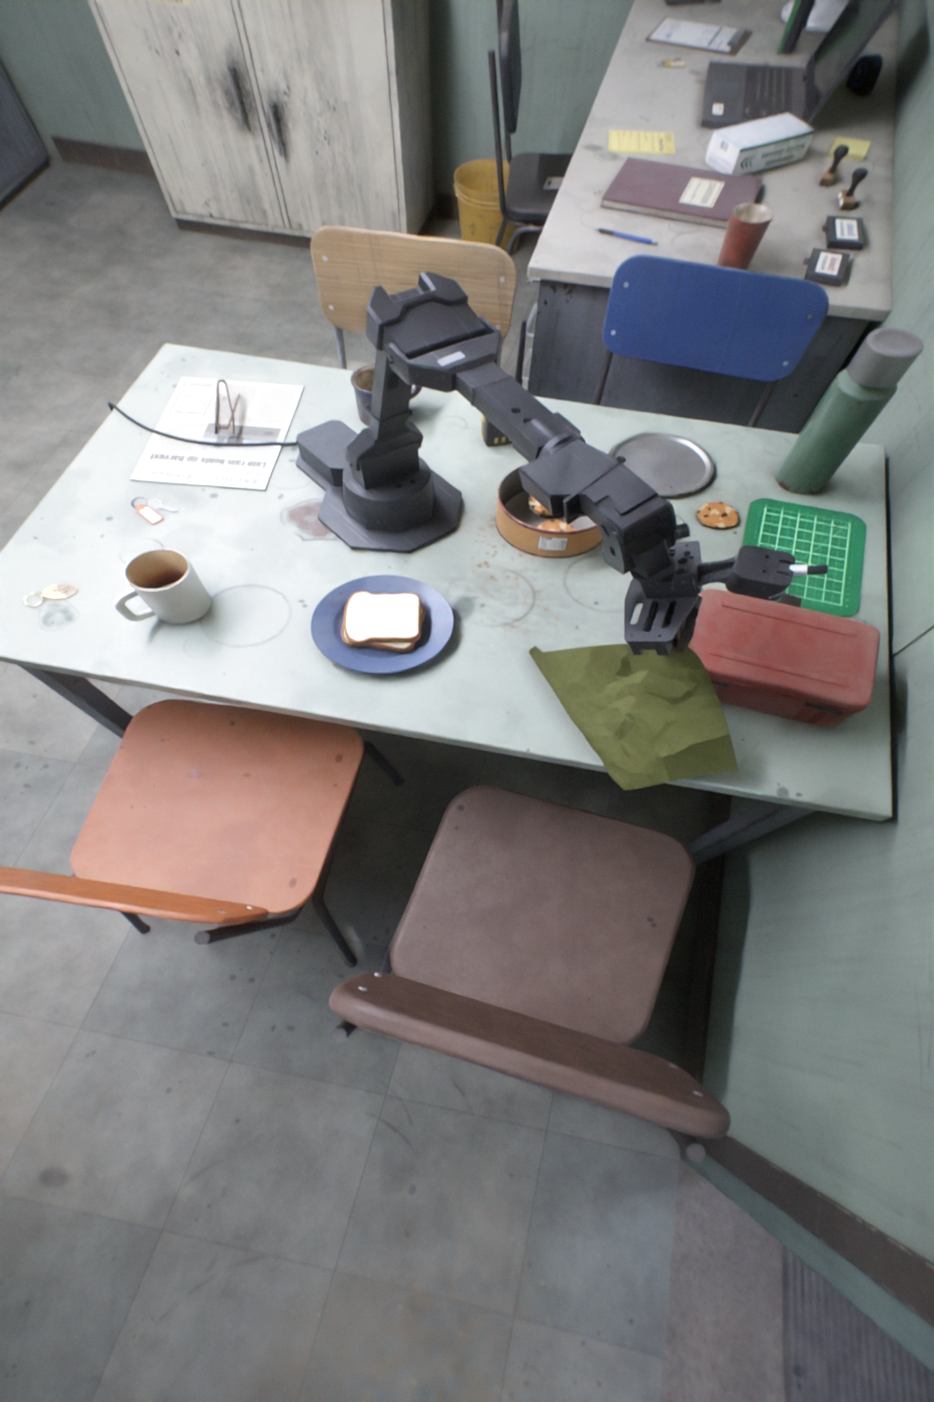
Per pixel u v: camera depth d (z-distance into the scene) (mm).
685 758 841
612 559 621
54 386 2279
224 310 2498
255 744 1191
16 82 2724
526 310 2538
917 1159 690
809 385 1571
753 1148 1015
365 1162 1264
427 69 2372
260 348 2399
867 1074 797
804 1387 1138
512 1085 1328
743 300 1310
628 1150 1281
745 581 584
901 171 1563
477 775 1641
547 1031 768
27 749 1648
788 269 1428
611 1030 985
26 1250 1199
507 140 2164
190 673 933
